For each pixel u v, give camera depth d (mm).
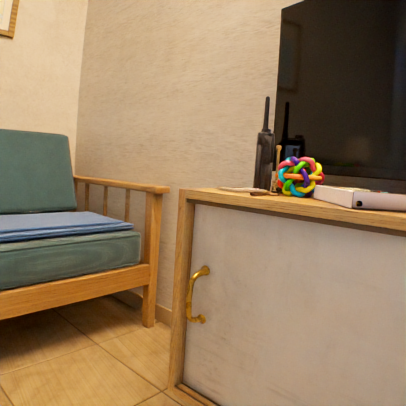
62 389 823
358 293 440
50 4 1450
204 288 633
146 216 1177
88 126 1591
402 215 392
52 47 1506
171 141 1197
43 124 1545
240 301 577
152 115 1262
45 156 1394
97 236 1040
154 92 1249
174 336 659
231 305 591
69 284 952
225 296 599
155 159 1260
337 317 461
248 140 976
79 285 978
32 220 1062
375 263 424
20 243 879
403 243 399
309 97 679
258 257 548
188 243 643
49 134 1429
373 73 561
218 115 1046
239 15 969
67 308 1329
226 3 999
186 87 1135
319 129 663
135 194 1354
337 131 629
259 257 547
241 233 569
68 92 1610
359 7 569
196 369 659
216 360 621
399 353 402
